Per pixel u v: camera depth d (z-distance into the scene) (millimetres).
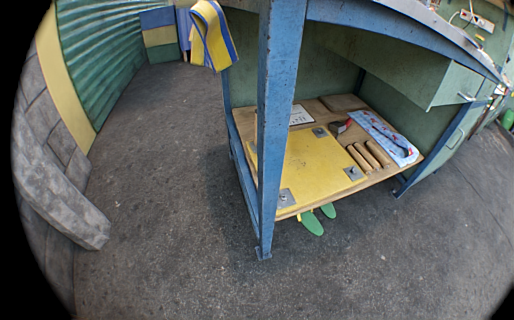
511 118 1956
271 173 244
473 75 311
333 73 916
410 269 600
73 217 383
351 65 918
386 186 944
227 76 699
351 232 741
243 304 503
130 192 753
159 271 530
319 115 833
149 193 772
